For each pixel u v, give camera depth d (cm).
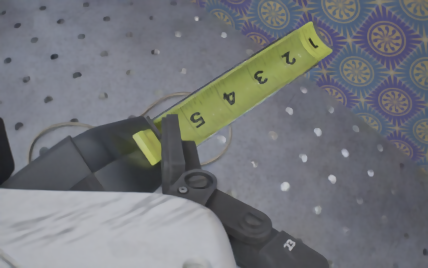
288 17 41.6
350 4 34.4
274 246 8.5
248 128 41.1
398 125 42.2
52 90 37.8
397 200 40.7
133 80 41.0
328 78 45.0
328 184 39.6
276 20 43.3
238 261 9.2
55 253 5.1
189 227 6.2
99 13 45.5
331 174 40.4
